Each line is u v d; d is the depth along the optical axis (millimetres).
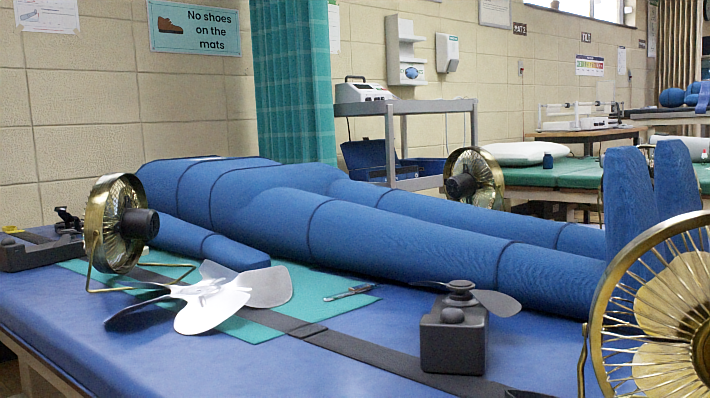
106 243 1060
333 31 3081
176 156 2488
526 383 617
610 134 4226
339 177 1407
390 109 2384
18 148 2060
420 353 648
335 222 1076
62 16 2137
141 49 2354
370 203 1260
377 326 810
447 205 1157
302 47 2337
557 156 3477
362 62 3248
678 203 840
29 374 1558
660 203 856
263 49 2506
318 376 657
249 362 705
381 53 3353
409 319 833
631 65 6020
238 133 2701
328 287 1009
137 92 2352
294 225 1142
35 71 2085
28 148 2083
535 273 810
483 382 619
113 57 2277
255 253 1149
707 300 425
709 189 2328
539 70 4666
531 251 840
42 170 2119
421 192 3685
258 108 2561
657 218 748
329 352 725
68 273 1208
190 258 1289
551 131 4154
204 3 2541
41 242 1559
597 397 580
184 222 1329
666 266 432
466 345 630
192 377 669
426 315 666
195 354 738
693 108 4473
